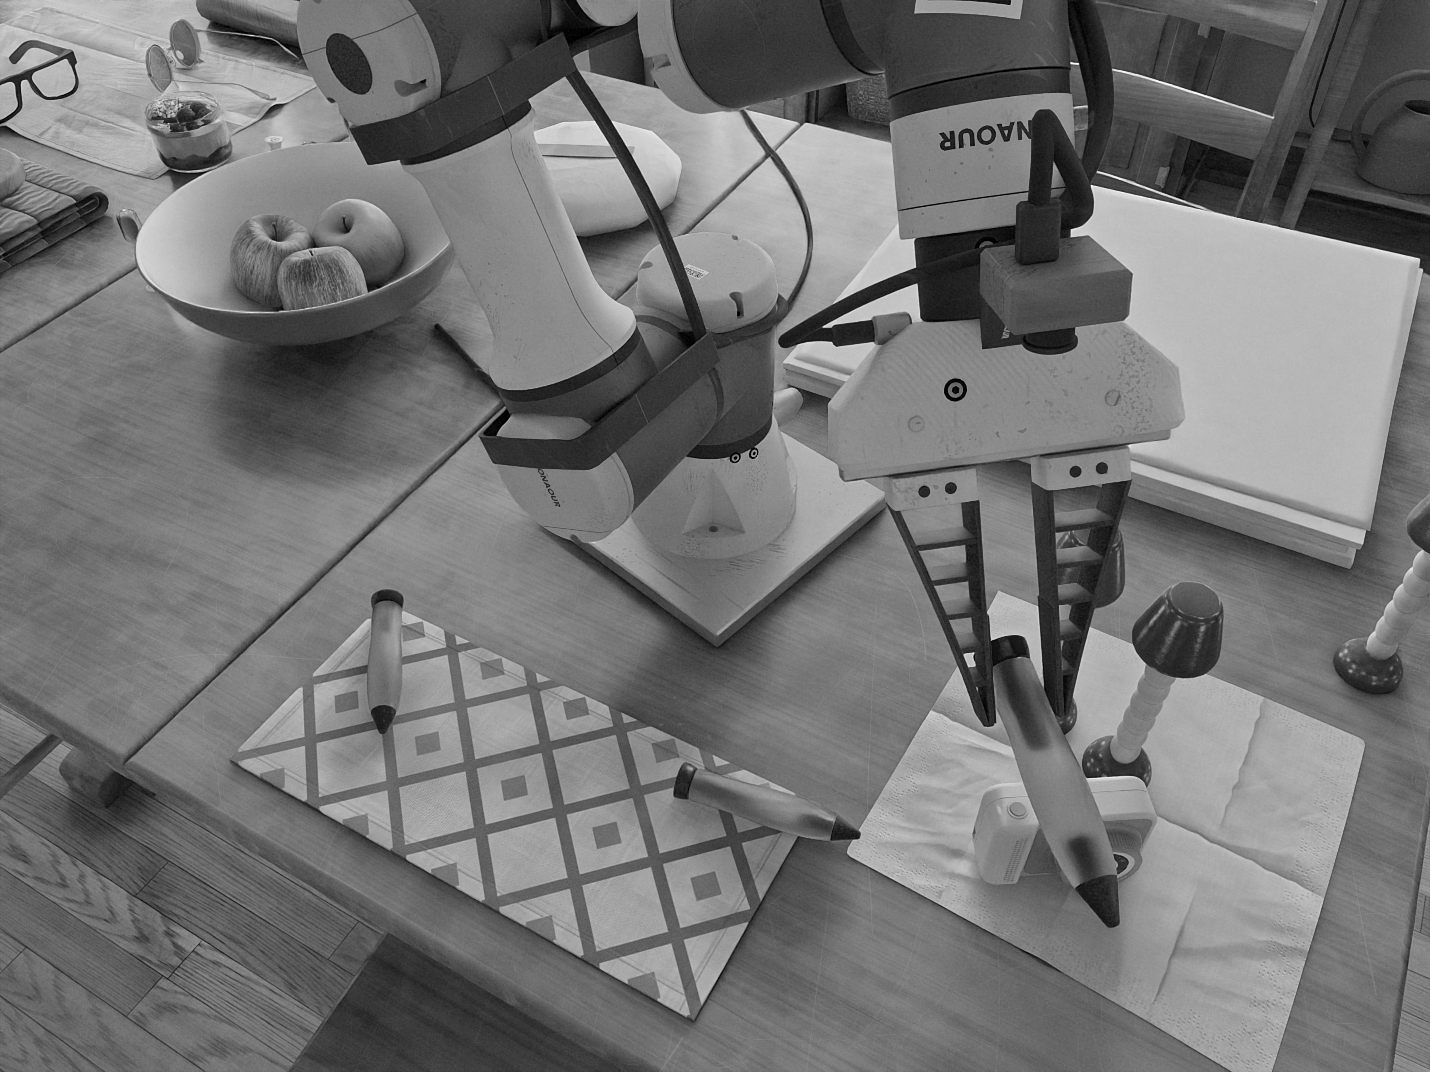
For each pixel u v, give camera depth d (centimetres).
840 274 111.8
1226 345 98.9
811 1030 61.7
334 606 83.0
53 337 106.8
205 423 97.8
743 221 118.8
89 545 88.0
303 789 72.0
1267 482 87.0
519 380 63.6
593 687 77.7
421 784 72.2
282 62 147.2
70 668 79.7
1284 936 64.8
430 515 89.4
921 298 42.0
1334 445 89.8
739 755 73.8
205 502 91.1
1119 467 42.7
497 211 59.1
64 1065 134.4
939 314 41.0
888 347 41.3
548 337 62.7
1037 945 64.5
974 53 37.4
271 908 147.6
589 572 85.0
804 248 115.1
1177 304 103.2
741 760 73.5
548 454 64.5
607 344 63.4
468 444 95.2
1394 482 90.4
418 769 72.9
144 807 158.1
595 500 65.1
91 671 79.5
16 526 89.5
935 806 70.9
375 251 105.2
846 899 66.8
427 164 57.4
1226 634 80.1
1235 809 70.4
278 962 142.6
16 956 143.6
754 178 124.9
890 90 40.2
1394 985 62.9
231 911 147.4
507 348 63.9
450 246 99.2
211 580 85.3
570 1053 90.7
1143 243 110.2
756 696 77.0
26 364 104.0
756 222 118.7
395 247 107.2
